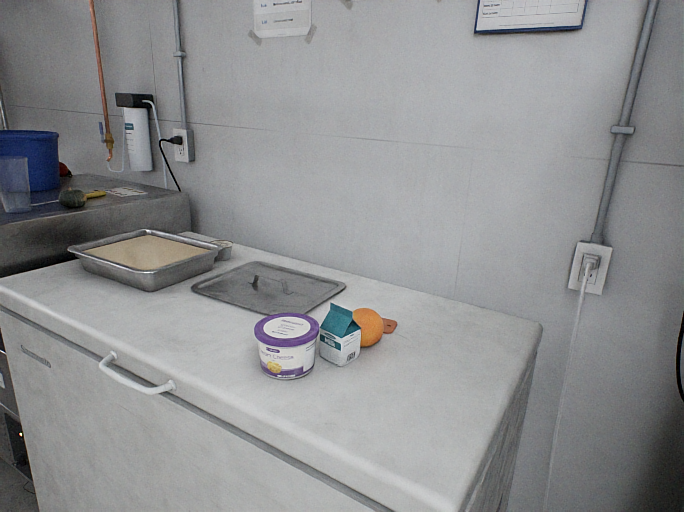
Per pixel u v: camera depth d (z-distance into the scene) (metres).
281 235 1.562
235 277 1.215
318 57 1.315
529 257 1.144
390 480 0.594
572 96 1.009
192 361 0.827
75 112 2.013
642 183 0.982
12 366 1.188
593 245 1.028
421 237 1.286
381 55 1.214
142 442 0.926
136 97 1.662
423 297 1.148
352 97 1.290
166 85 1.672
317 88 1.342
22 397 1.206
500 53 1.063
